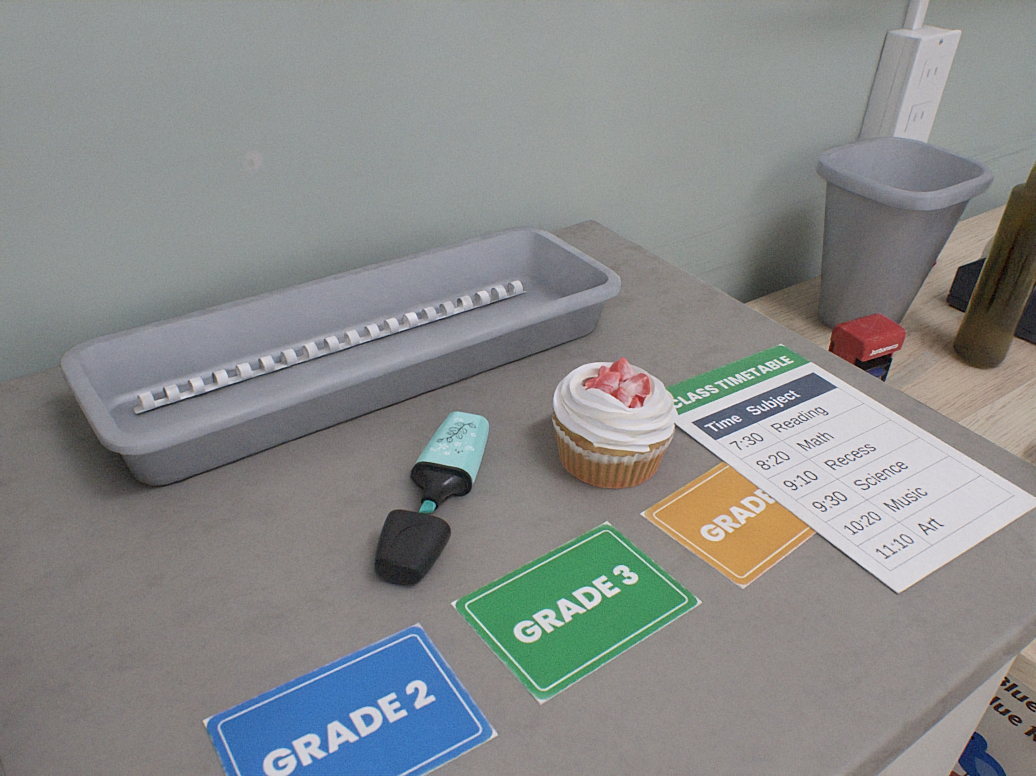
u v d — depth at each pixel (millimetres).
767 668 384
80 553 420
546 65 681
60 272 541
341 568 420
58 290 546
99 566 414
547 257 636
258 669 372
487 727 354
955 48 930
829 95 910
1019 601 423
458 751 345
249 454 481
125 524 437
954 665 390
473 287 635
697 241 898
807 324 933
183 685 364
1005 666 547
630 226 828
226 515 446
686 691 373
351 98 599
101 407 448
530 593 412
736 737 356
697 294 659
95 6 484
